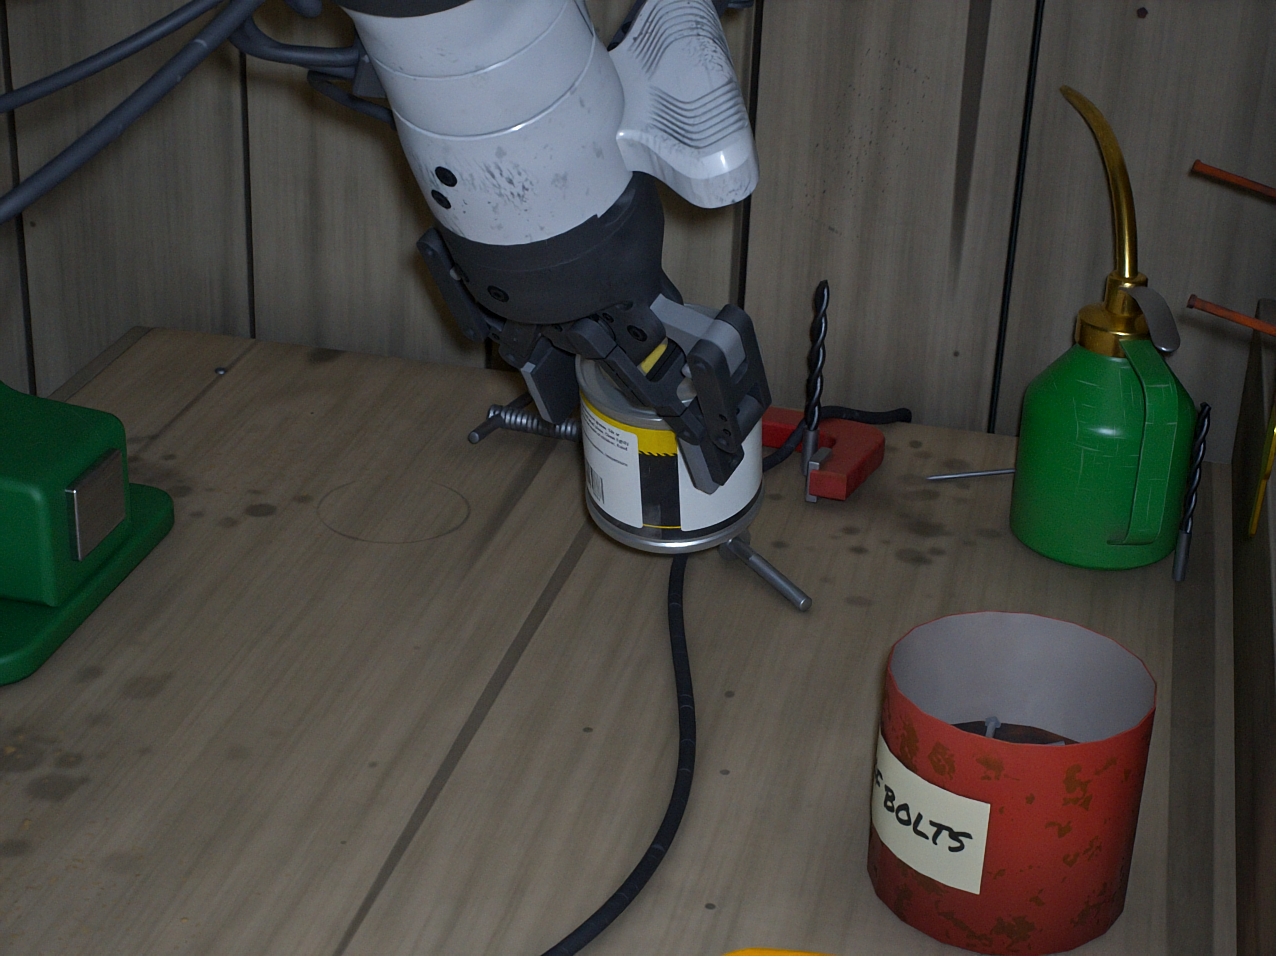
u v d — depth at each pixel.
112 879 0.789
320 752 0.868
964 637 0.816
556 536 1.042
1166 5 1.084
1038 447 1.027
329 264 1.240
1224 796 0.867
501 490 1.084
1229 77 1.091
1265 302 1.103
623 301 0.780
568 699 0.911
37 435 0.946
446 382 1.200
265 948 0.757
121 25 1.211
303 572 1.000
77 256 1.275
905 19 1.116
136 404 1.157
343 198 1.222
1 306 1.298
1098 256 1.141
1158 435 0.975
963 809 0.749
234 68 1.207
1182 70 1.094
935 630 0.808
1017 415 1.186
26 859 0.797
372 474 1.094
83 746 0.865
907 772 0.761
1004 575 1.026
